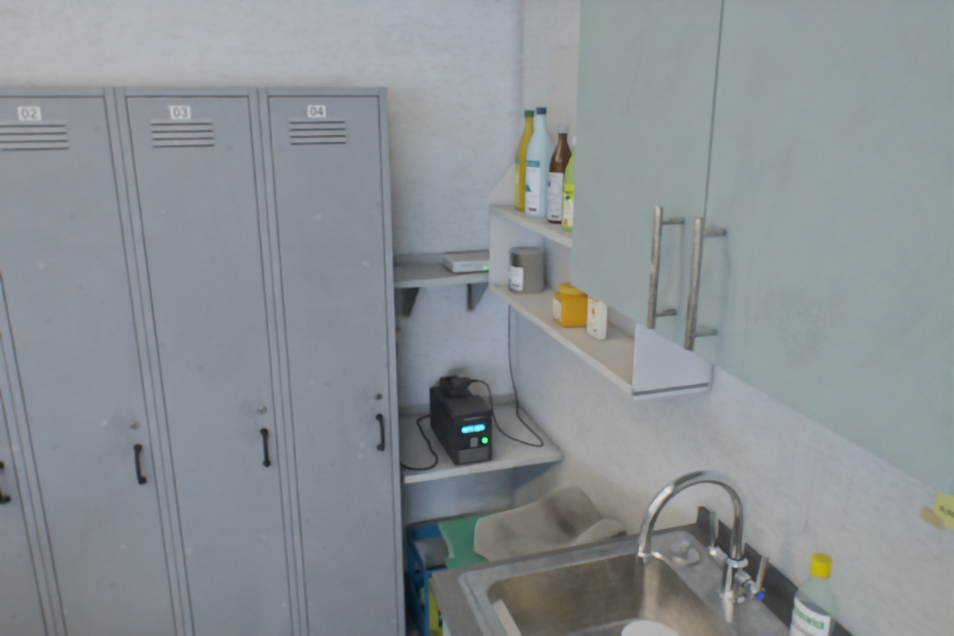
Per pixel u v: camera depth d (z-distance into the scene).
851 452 1.221
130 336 1.805
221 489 1.977
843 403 0.776
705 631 1.388
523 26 2.373
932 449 0.679
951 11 0.624
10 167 1.636
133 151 1.701
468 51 2.363
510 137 2.479
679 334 1.058
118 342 1.801
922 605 1.114
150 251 1.768
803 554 1.351
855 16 0.719
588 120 1.267
